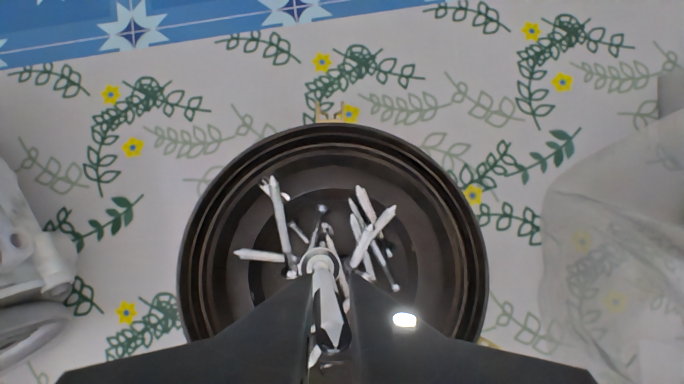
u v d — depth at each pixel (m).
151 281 0.370
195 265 0.321
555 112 0.388
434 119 0.389
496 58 0.397
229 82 0.397
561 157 0.382
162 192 0.382
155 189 0.383
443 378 0.069
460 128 0.387
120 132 0.391
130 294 0.369
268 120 0.391
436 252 0.368
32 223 0.322
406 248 0.352
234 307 0.358
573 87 0.392
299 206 0.362
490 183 0.379
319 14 0.408
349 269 0.336
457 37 0.401
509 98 0.391
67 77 0.400
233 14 0.409
